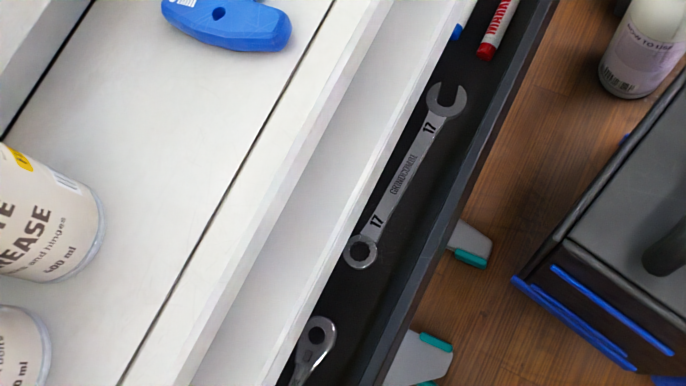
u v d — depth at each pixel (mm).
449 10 425
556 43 683
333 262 407
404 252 517
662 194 392
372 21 356
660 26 513
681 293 371
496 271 615
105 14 386
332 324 488
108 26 383
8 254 277
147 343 309
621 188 399
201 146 341
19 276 306
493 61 558
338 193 395
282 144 331
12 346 291
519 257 615
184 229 326
